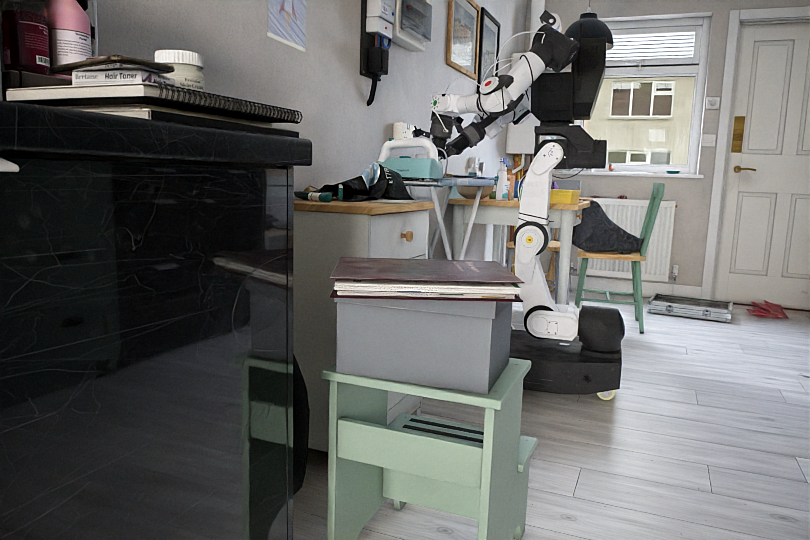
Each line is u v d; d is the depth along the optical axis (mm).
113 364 631
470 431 1501
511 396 1201
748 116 4379
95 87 656
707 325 3822
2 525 531
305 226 1681
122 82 688
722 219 4520
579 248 3835
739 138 4407
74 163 568
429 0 2905
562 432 2115
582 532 1509
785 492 1733
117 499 651
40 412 558
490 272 1092
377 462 1185
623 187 4686
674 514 1603
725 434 2135
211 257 758
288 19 1865
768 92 4306
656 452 1976
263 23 1754
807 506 1658
